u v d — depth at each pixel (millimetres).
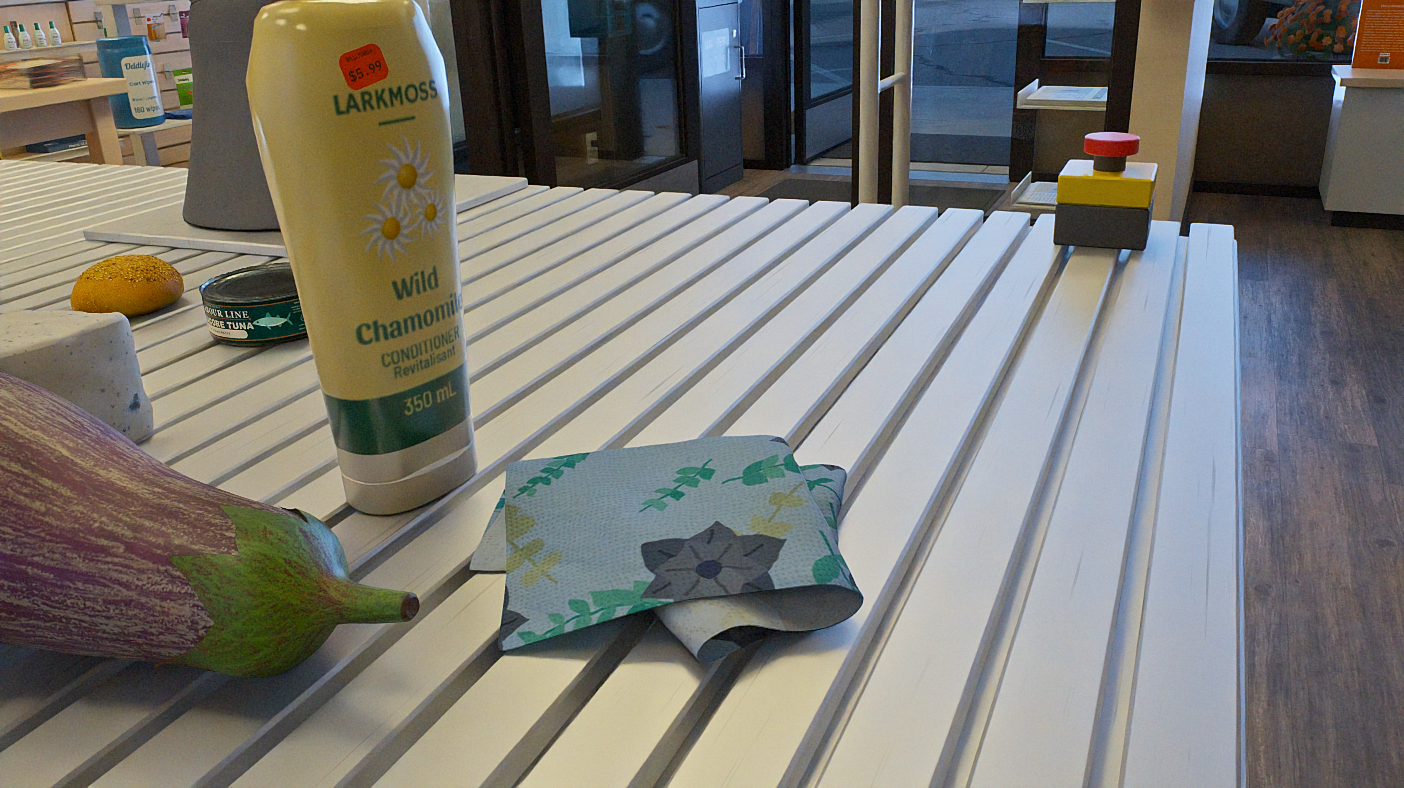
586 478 449
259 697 358
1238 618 379
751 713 342
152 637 344
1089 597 394
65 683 369
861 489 480
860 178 2207
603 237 917
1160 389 599
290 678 367
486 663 384
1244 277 3182
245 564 342
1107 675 364
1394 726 1379
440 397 473
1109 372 593
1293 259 3336
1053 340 643
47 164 1413
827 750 342
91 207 1133
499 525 454
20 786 322
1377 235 3559
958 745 342
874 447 528
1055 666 357
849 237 883
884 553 428
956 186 4484
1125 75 2222
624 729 337
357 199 418
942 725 333
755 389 599
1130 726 329
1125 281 745
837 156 5158
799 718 339
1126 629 395
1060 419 541
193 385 630
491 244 909
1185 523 439
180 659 347
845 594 390
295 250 425
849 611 384
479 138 2949
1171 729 326
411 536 466
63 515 353
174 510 359
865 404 565
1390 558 1747
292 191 411
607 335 689
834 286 760
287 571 347
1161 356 645
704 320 725
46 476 360
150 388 629
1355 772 1307
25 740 341
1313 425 2225
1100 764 331
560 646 379
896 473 491
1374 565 1730
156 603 341
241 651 340
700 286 773
